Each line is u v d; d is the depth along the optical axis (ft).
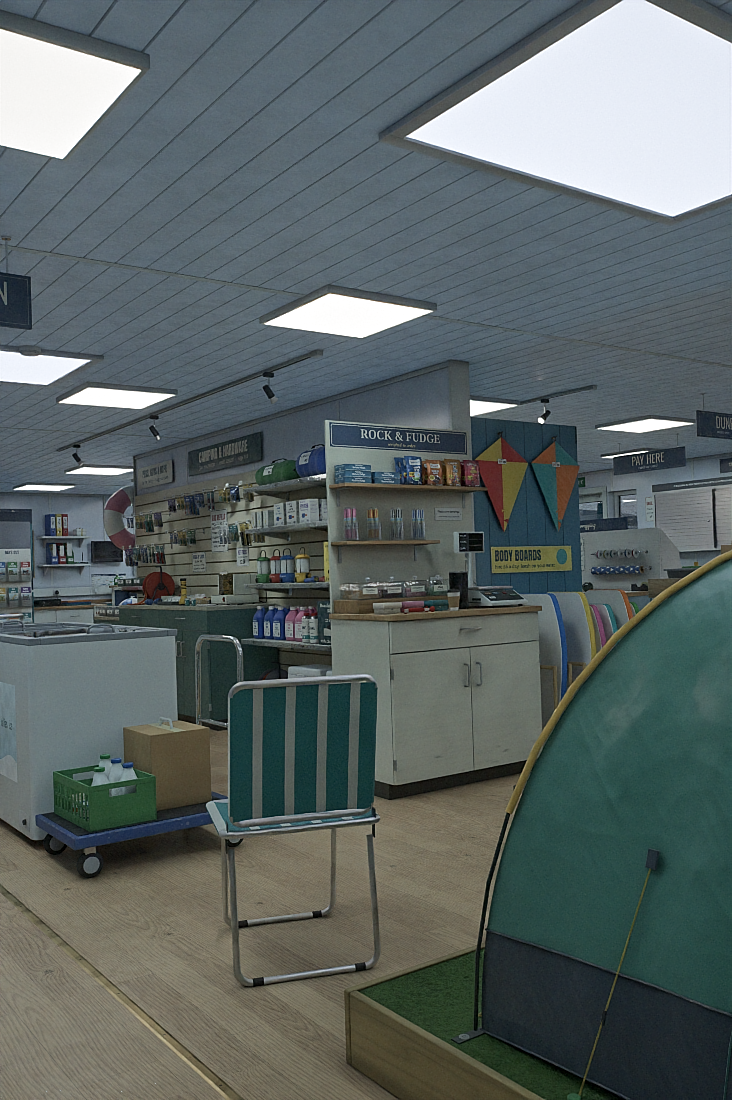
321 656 22.491
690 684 6.154
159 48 7.377
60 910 10.745
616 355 18.720
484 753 16.369
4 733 14.225
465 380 18.799
